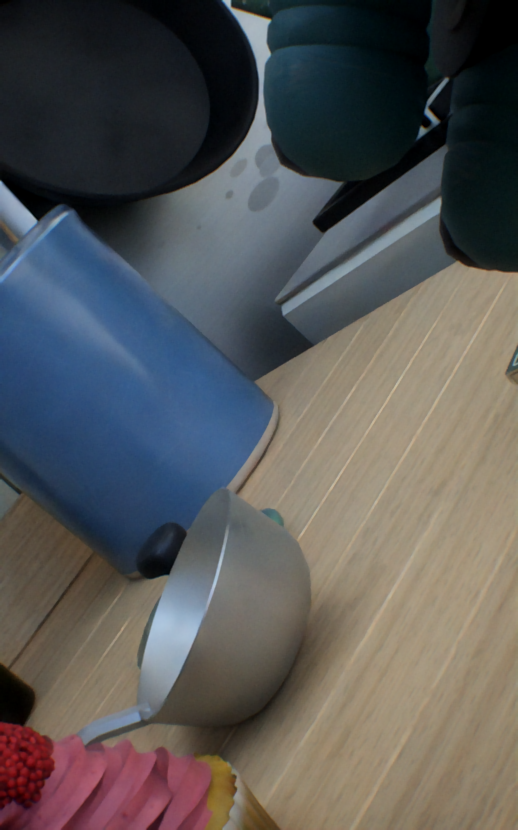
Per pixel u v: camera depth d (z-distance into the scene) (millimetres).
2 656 646
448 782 218
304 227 851
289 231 843
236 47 768
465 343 414
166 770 244
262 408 546
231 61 771
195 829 221
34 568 670
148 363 511
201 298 791
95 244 528
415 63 84
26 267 492
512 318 391
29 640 658
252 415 536
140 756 239
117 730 323
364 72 81
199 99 780
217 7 772
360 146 84
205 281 796
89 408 500
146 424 507
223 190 824
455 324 440
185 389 518
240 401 536
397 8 82
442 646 263
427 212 541
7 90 728
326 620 332
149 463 509
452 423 366
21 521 674
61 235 510
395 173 560
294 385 591
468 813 204
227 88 770
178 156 754
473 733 225
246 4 594
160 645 352
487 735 220
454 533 304
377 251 580
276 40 84
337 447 450
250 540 303
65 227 516
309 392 552
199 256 799
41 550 676
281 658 300
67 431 502
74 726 457
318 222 623
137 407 506
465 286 467
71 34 764
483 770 212
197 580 358
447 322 451
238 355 794
